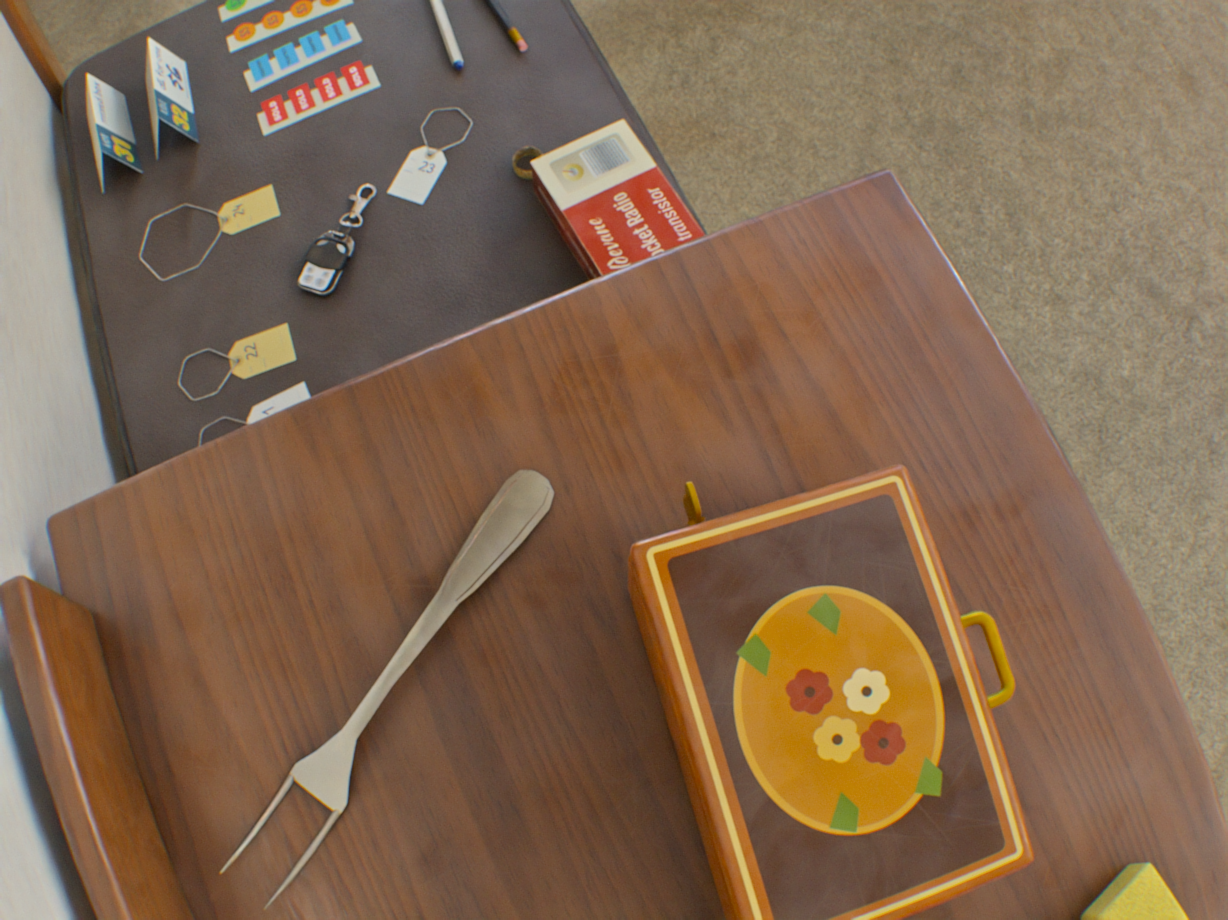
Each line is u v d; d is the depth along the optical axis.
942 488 0.463
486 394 0.485
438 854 0.414
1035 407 0.476
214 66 0.764
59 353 0.637
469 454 0.475
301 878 0.410
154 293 0.692
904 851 0.338
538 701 0.436
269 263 0.697
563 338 0.493
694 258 0.507
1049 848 0.404
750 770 0.351
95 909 0.339
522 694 0.437
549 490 0.466
